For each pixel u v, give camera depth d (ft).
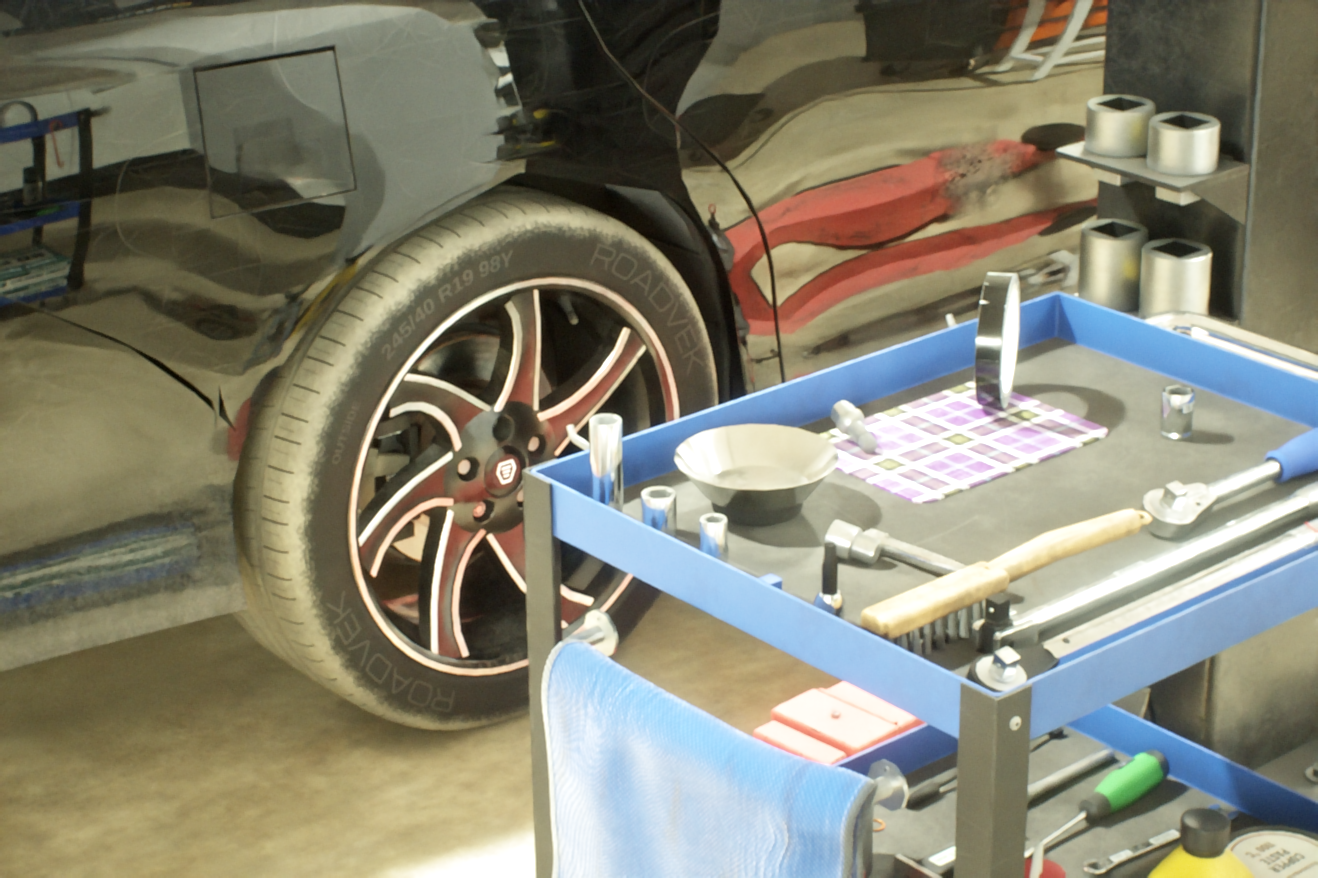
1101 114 10.495
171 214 10.398
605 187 12.842
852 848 6.288
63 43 10.093
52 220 10.132
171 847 11.277
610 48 11.400
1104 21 13.230
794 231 12.412
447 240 11.204
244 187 10.536
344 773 11.793
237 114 10.457
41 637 10.768
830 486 7.384
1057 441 7.618
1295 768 11.623
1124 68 10.773
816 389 7.759
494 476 11.775
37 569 10.696
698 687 12.438
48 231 10.137
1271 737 11.626
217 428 10.857
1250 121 10.397
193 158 10.391
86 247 10.241
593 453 7.079
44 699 12.405
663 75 11.590
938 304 13.245
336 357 11.011
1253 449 7.570
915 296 13.142
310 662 11.468
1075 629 6.446
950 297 13.286
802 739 11.173
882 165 12.610
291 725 12.169
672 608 13.137
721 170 11.915
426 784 11.703
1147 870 7.974
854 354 12.970
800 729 11.244
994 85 12.877
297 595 11.207
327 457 11.047
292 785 11.708
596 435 7.053
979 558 6.985
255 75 10.473
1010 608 6.736
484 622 12.141
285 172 10.615
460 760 11.880
